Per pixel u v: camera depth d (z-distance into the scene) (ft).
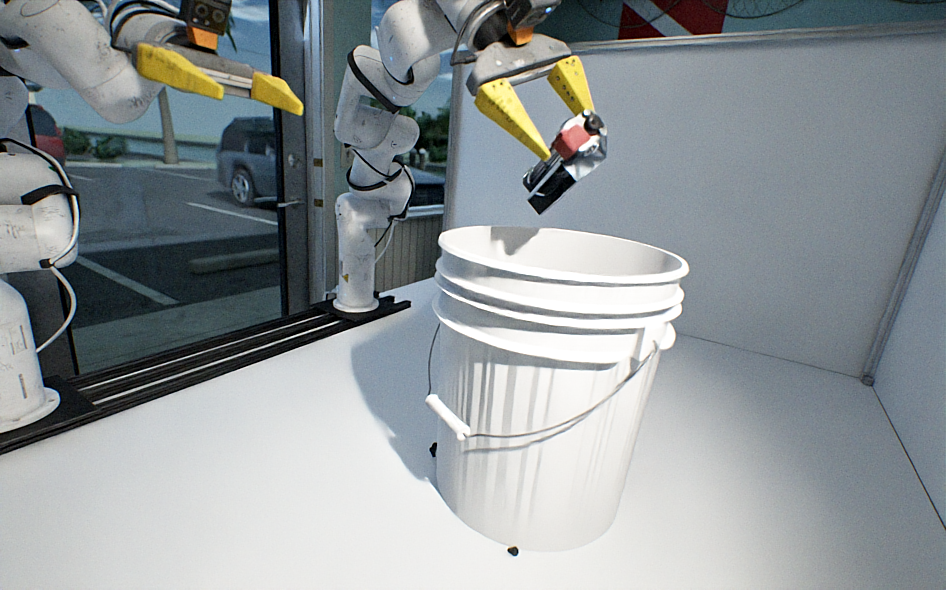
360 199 3.825
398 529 1.862
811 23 8.099
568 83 1.807
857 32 3.241
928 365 2.706
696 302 4.243
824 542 1.969
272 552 1.713
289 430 2.444
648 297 1.513
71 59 1.705
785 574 1.794
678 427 2.767
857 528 2.064
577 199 4.665
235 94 1.781
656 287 1.516
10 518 1.770
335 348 3.473
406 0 1.958
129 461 2.124
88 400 2.421
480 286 1.580
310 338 3.507
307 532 1.813
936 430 2.419
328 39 5.546
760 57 3.620
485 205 5.275
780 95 3.600
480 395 1.692
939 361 2.585
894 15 7.512
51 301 4.107
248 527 1.815
